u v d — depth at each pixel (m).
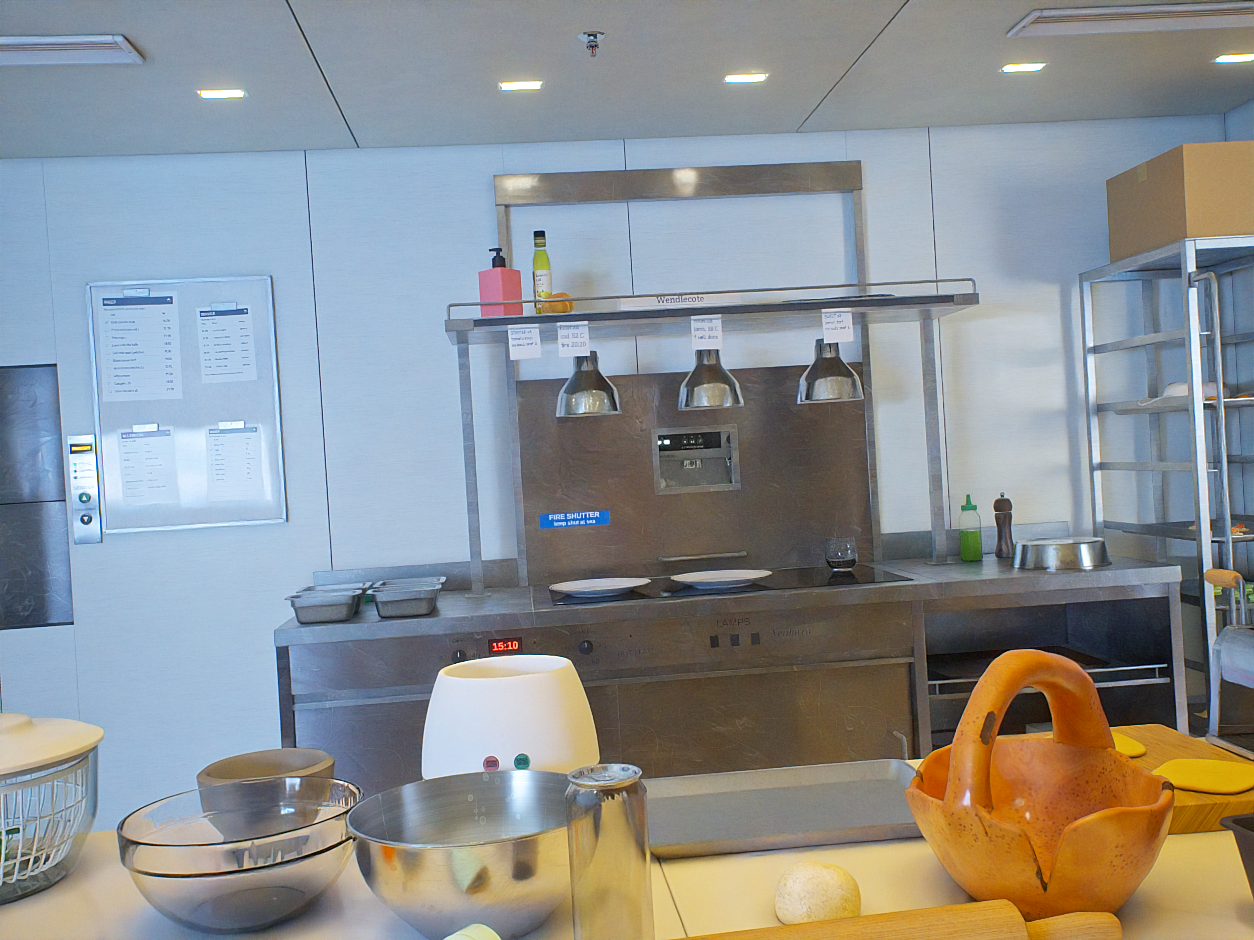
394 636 2.892
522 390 3.508
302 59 2.714
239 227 3.461
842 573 3.309
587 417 3.526
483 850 1.038
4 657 3.408
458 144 3.500
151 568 3.443
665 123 3.409
